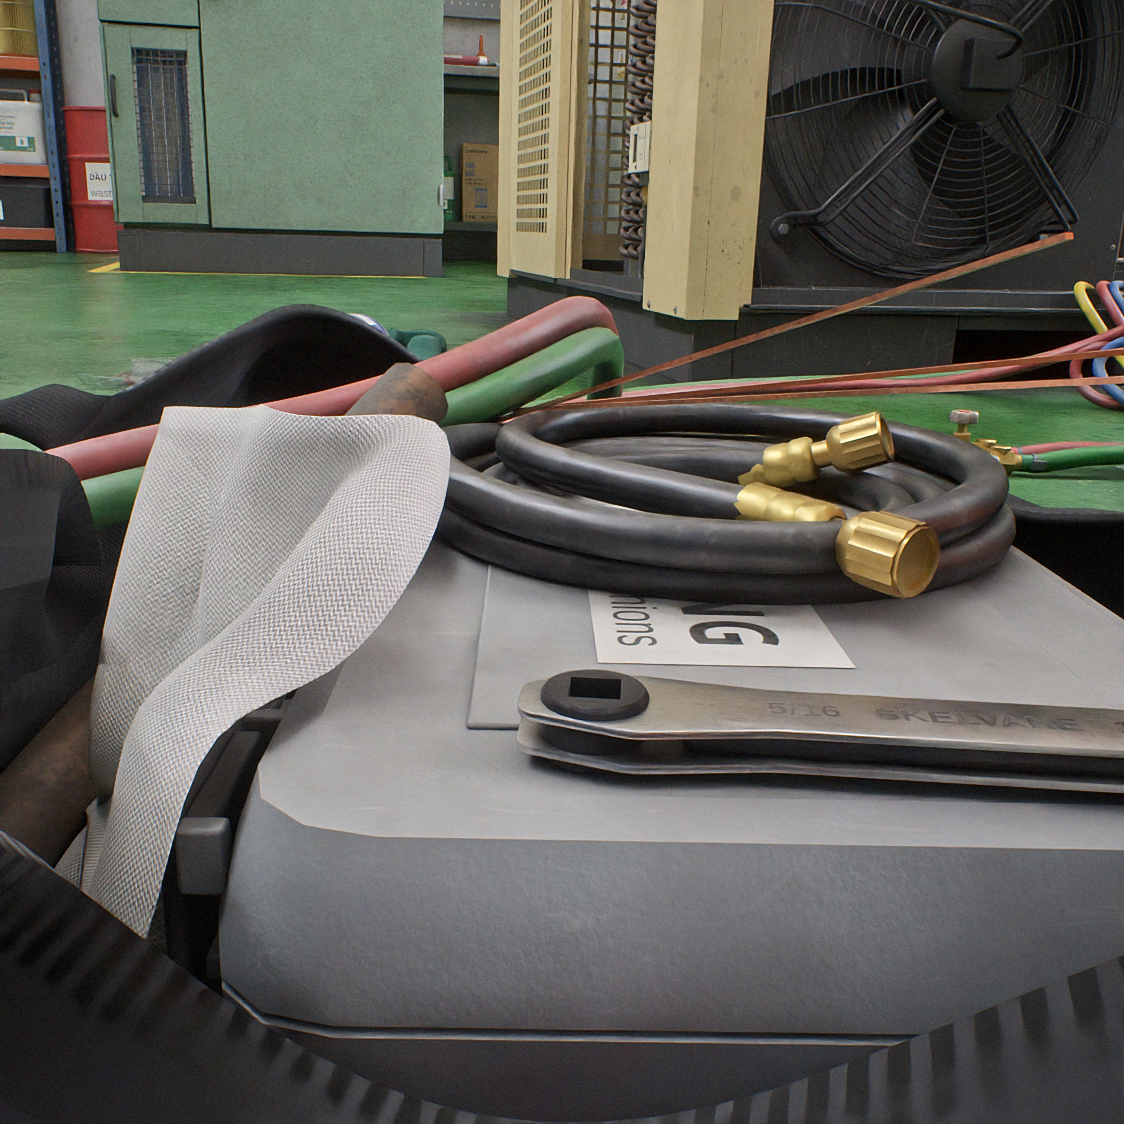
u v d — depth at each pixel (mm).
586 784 175
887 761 174
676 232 1226
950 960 166
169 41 3337
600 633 236
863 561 234
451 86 5180
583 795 171
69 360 1338
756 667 220
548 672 215
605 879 164
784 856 165
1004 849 166
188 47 3353
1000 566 298
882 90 1455
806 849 165
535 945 164
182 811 189
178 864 181
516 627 238
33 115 4846
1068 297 1337
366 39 3460
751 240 1226
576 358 414
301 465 207
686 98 1180
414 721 195
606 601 256
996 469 302
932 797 174
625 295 1412
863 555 235
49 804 247
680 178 1207
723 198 1187
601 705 174
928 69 1462
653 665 220
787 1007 166
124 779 187
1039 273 1700
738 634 237
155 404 366
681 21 1185
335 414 349
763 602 256
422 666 219
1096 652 237
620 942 165
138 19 3302
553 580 268
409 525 203
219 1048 115
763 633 238
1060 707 183
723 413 404
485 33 5437
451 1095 171
